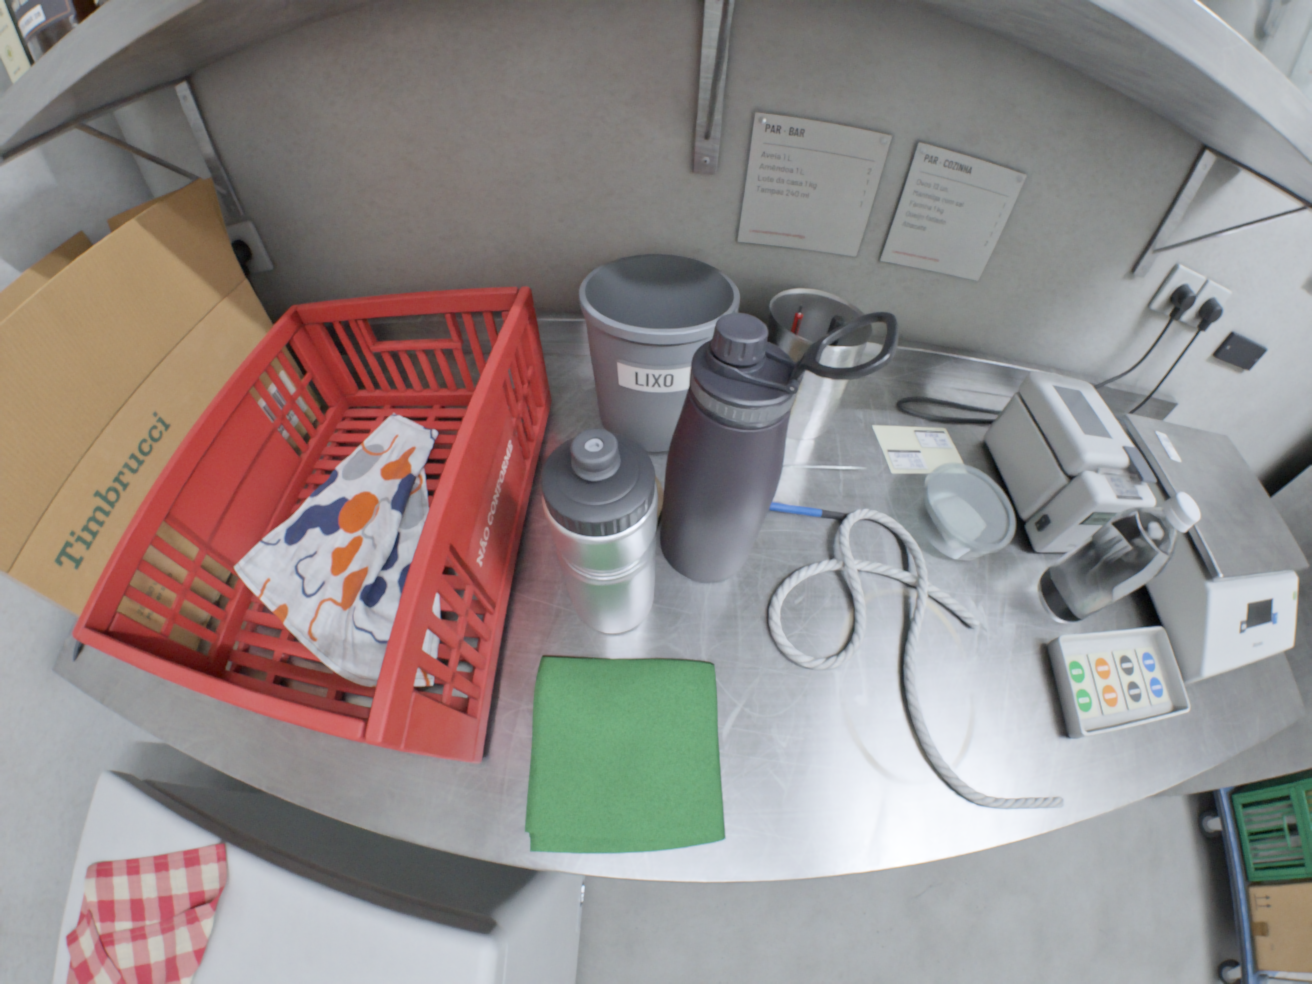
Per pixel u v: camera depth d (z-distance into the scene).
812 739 0.323
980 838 0.258
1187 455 0.381
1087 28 0.128
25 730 0.229
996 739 0.309
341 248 0.499
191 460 0.292
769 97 0.356
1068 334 0.513
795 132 0.378
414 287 0.552
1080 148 0.319
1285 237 0.276
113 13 0.087
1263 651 0.271
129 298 0.242
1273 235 0.284
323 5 0.214
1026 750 0.299
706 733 0.318
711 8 0.290
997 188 0.381
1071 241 0.407
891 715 0.332
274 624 0.348
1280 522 0.311
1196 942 0.466
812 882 0.841
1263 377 0.463
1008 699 0.330
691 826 0.277
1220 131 0.164
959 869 0.814
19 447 0.161
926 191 0.403
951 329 0.545
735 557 0.378
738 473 0.288
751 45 0.318
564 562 0.301
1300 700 0.250
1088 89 0.269
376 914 0.253
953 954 0.673
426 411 0.525
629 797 0.289
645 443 0.493
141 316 0.259
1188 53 0.088
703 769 0.304
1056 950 0.611
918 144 0.365
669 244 0.498
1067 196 0.366
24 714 0.234
